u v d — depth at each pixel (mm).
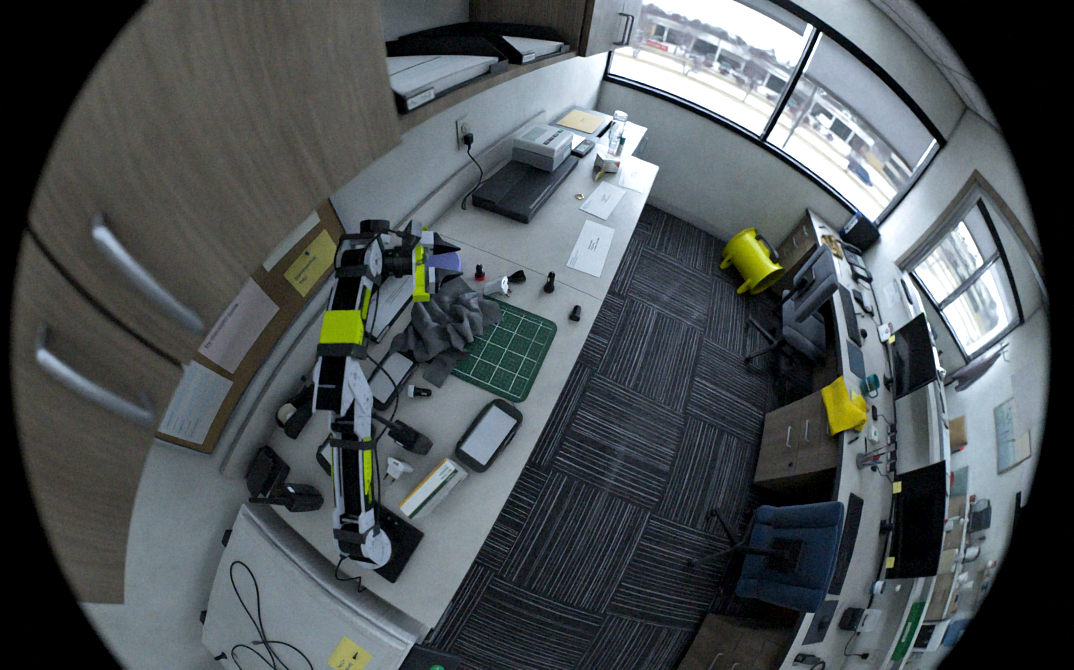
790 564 640
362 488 438
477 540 562
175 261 111
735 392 1736
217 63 61
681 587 1210
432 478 487
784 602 565
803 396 1753
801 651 444
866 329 1142
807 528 674
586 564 1277
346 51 142
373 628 408
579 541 1330
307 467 585
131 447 89
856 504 695
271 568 414
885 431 859
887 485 730
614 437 1577
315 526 527
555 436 1563
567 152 1073
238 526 439
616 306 1948
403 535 538
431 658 433
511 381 721
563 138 989
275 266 475
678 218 2444
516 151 1014
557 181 1029
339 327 435
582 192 1063
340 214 574
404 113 276
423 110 287
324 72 141
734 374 1793
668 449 1560
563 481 1463
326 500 559
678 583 1222
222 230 141
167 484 297
